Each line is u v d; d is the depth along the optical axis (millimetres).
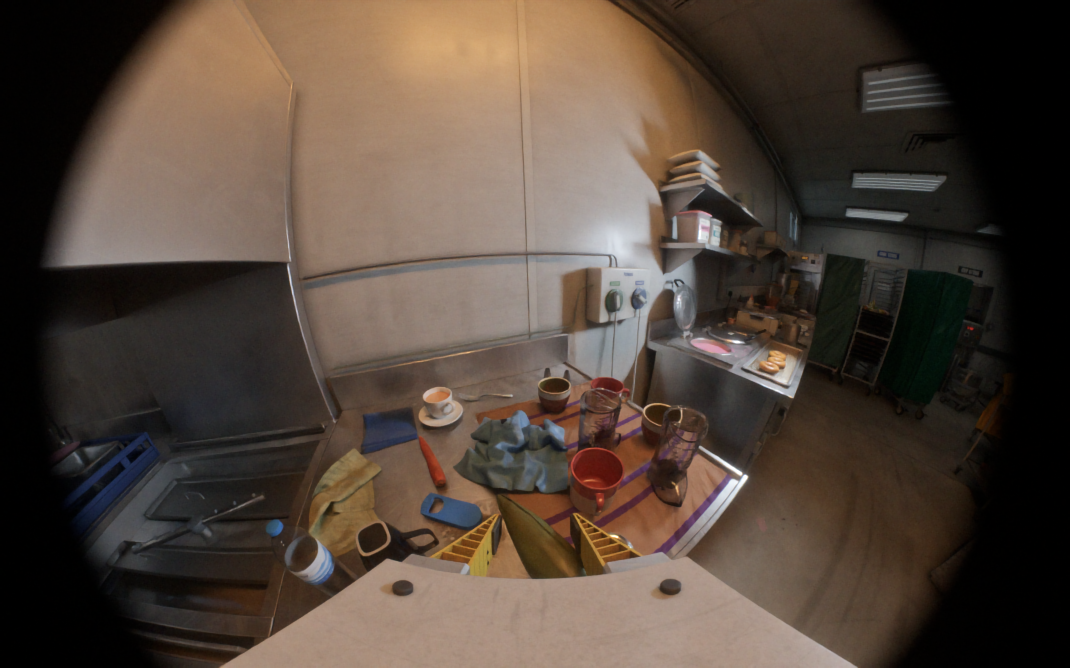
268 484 374
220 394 367
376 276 566
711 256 1172
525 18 414
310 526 231
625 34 548
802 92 567
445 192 573
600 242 839
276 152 270
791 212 2502
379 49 320
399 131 457
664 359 1057
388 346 635
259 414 444
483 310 731
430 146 508
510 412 613
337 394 580
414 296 629
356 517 289
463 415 604
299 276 465
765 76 637
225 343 357
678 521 278
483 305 726
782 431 1313
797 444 1131
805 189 1951
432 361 686
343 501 309
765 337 1016
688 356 911
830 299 1683
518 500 358
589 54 549
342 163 424
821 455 937
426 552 259
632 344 1091
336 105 349
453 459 453
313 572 129
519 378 800
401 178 510
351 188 460
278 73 173
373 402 637
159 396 236
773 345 920
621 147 747
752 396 659
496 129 560
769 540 634
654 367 1121
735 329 1120
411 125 463
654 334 1123
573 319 890
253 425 437
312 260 472
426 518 316
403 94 415
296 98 284
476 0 330
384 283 581
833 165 1095
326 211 450
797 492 795
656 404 482
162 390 242
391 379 645
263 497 301
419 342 673
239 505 252
